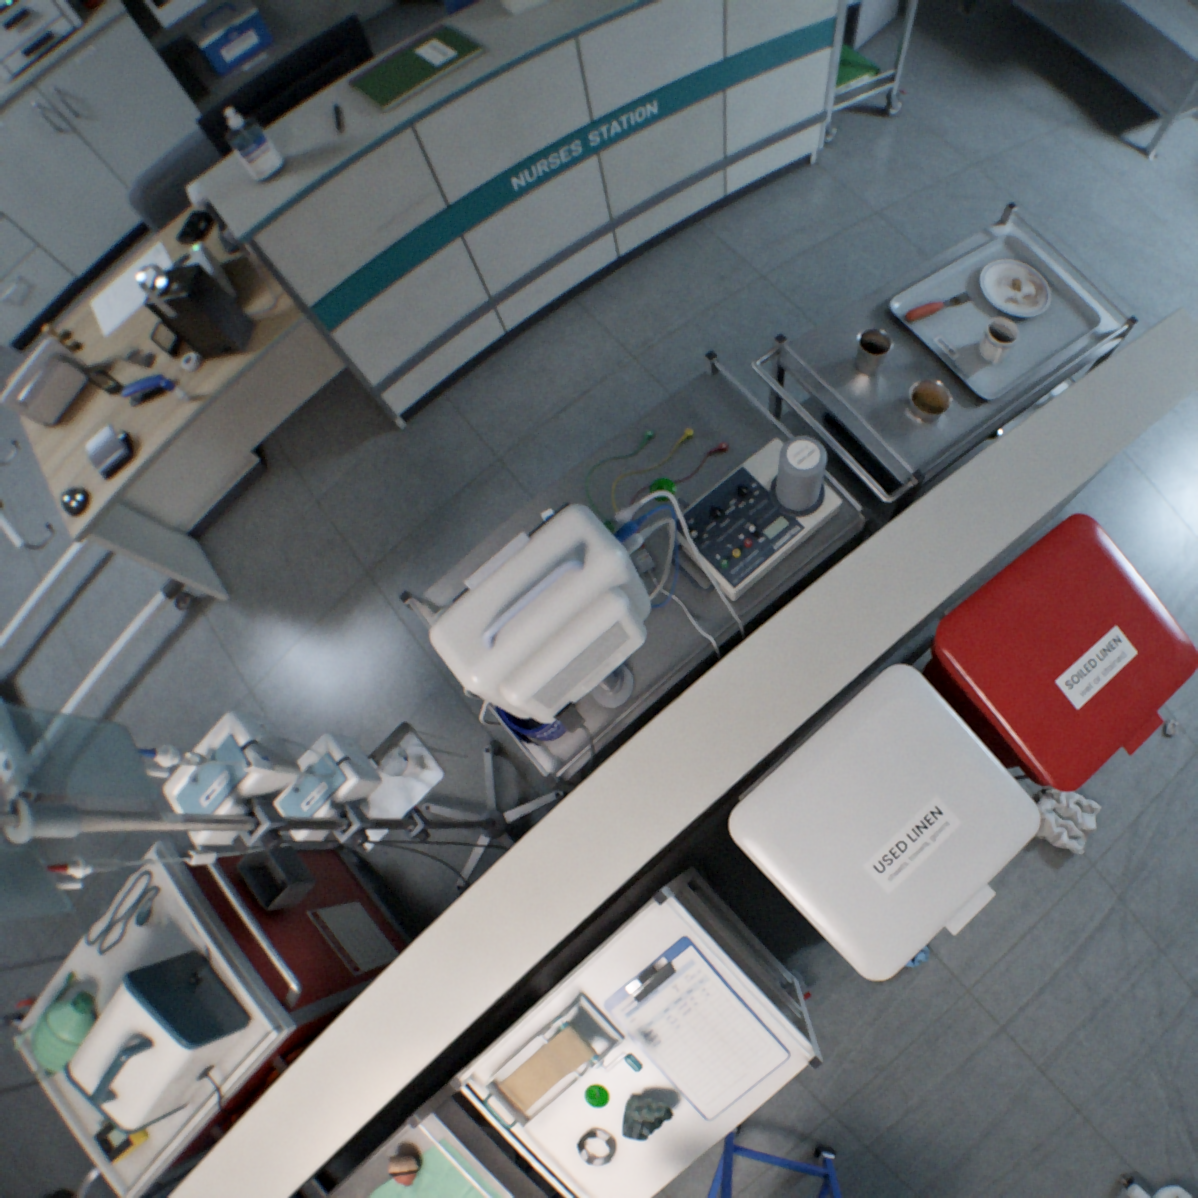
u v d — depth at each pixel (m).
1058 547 1.476
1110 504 2.468
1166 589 2.473
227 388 1.436
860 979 2.258
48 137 1.410
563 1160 1.327
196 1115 1.118
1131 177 2.625
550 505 1.396
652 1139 1.353
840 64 2.231
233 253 1.428
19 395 1.195
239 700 2.060
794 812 1.376
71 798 1.939
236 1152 1.090
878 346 1.451
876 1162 2.226
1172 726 2.428
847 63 2.236
